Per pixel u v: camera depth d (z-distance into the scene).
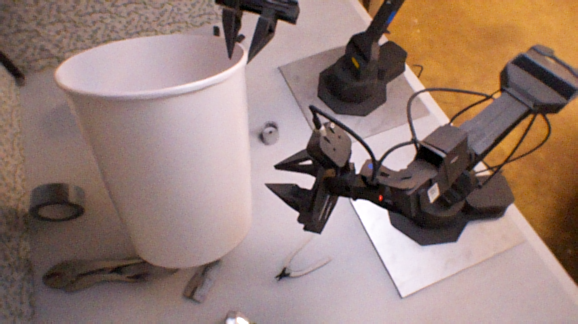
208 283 0.820
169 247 0.624
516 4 2.620
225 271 0.838
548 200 1.887
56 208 0.888
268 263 0.846
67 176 0.958
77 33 1.079
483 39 2.452
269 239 0.873
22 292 0.780
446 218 0.817
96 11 1.047
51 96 1.087
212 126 0.526
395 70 1.095
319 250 0.860
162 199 0.559
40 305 0.804
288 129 1.026
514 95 0.514
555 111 0.520
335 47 1.179
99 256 0.856
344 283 0.823
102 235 0.880
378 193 0.471
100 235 0.880
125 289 0.819
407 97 1.067
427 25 2.519
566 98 0.521
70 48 1.110
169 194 0.554
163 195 0.554
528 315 0.789
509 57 2.371
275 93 1.088
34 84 1.110
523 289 0.815
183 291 0.817
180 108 0.482
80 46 1.117
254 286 0.821
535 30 2.491
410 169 0.463
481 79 2.283
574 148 2.037
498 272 0.833
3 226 0.797
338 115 1.037
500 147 2.043
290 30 1.218
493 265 0.841
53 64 1.132
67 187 0.838
